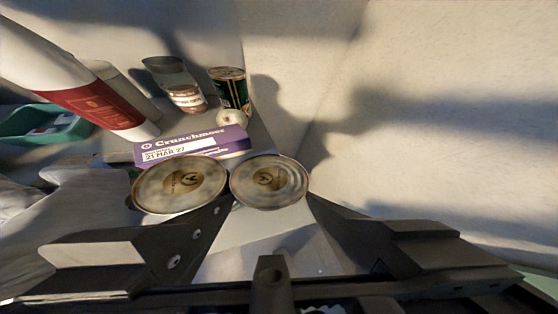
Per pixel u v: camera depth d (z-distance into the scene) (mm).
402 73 295
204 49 313
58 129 279
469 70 215
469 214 266
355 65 389
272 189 116
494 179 225
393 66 306
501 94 196
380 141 391
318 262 844
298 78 453
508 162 208
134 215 192
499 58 189
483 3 187
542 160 183
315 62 416
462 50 215
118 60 295
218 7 259
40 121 288
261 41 332
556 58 157
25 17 218
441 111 258
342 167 592
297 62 402
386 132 367
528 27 166
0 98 306
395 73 306
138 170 238
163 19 256
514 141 198
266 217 209
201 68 348
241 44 328
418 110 289
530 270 200
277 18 299
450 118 250
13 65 135
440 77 245
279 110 575
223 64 352
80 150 257
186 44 297
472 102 221
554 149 174
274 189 116
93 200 159
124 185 191
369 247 55
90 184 162
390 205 427
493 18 184
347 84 435
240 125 280
